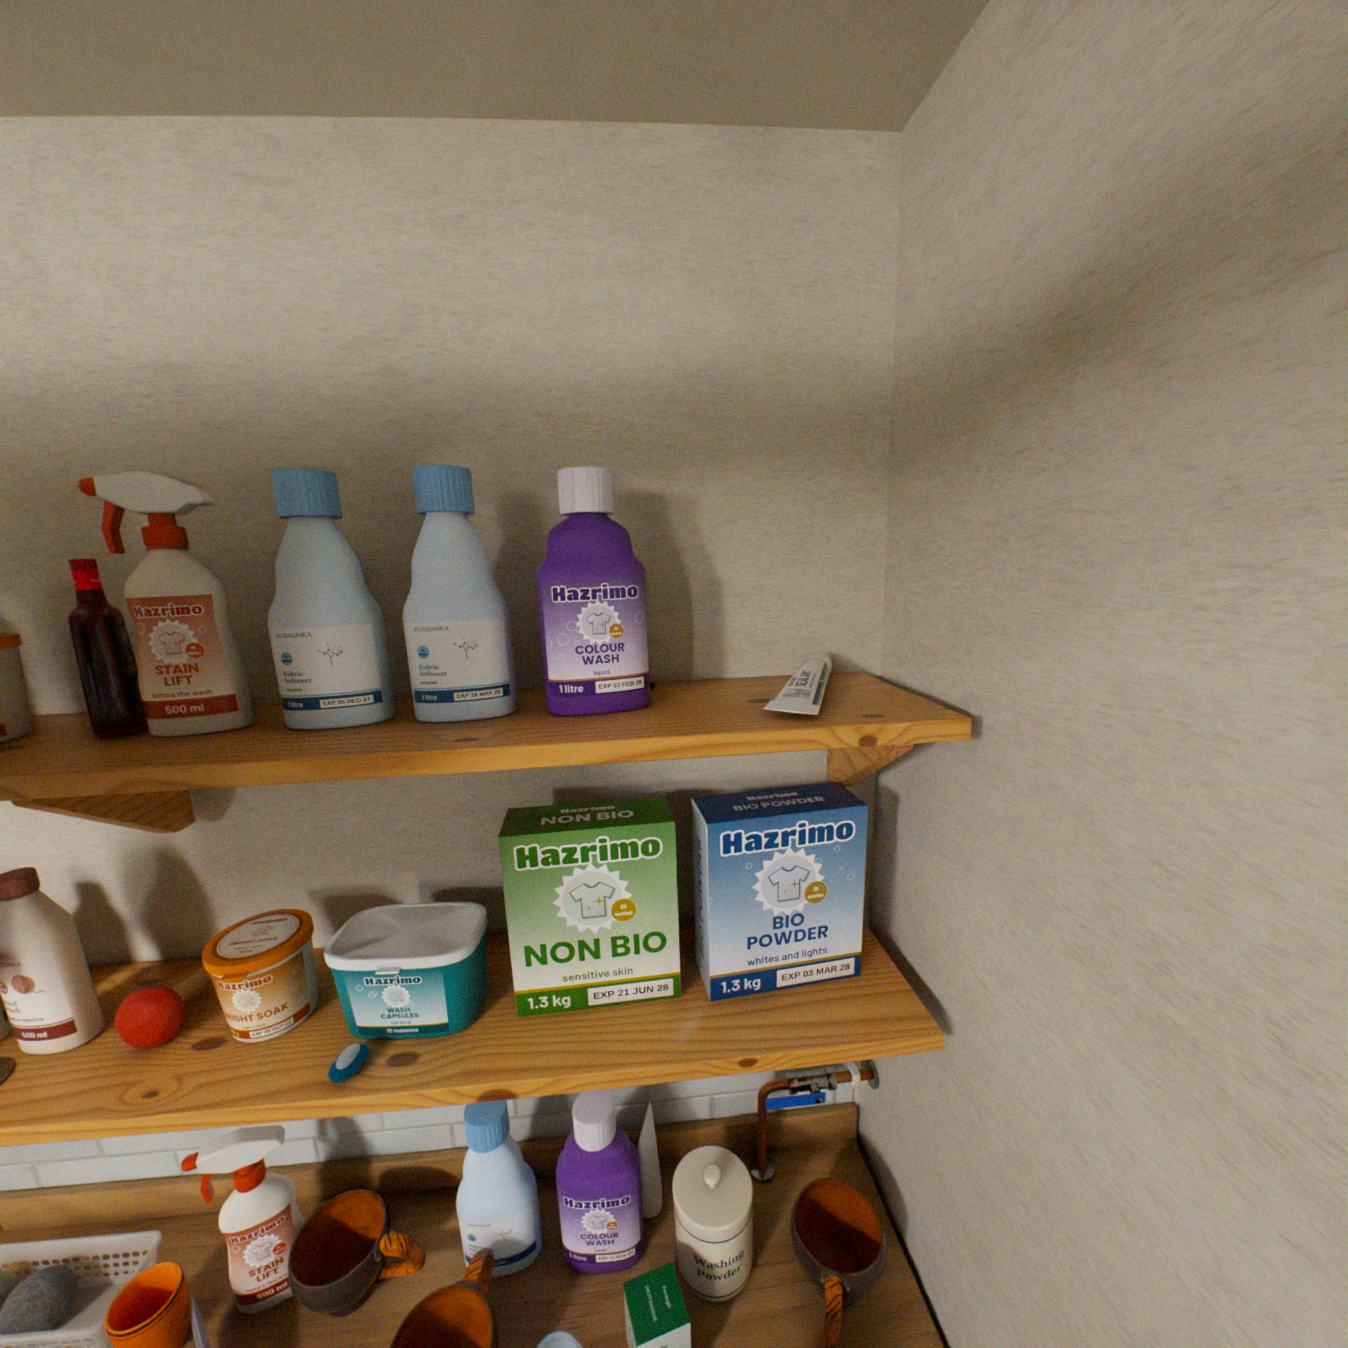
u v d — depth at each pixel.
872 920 0.840
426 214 0.616
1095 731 0.426
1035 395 0.467
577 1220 0.731
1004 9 0.470
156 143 0.579
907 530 0.683
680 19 0.497
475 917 0.661
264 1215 0.701
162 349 0.618
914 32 0.516
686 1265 0.723
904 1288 0.723
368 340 0.636
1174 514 0.356
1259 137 0.294
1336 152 0.263
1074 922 0.455
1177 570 0.356
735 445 0.696
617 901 0.630
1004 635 0.522
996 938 0.555
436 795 0.752
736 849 0.624
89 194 0.582
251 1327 0.702
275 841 0.744
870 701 0.602
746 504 0.712
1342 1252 0.283
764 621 0.745
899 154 0.646
